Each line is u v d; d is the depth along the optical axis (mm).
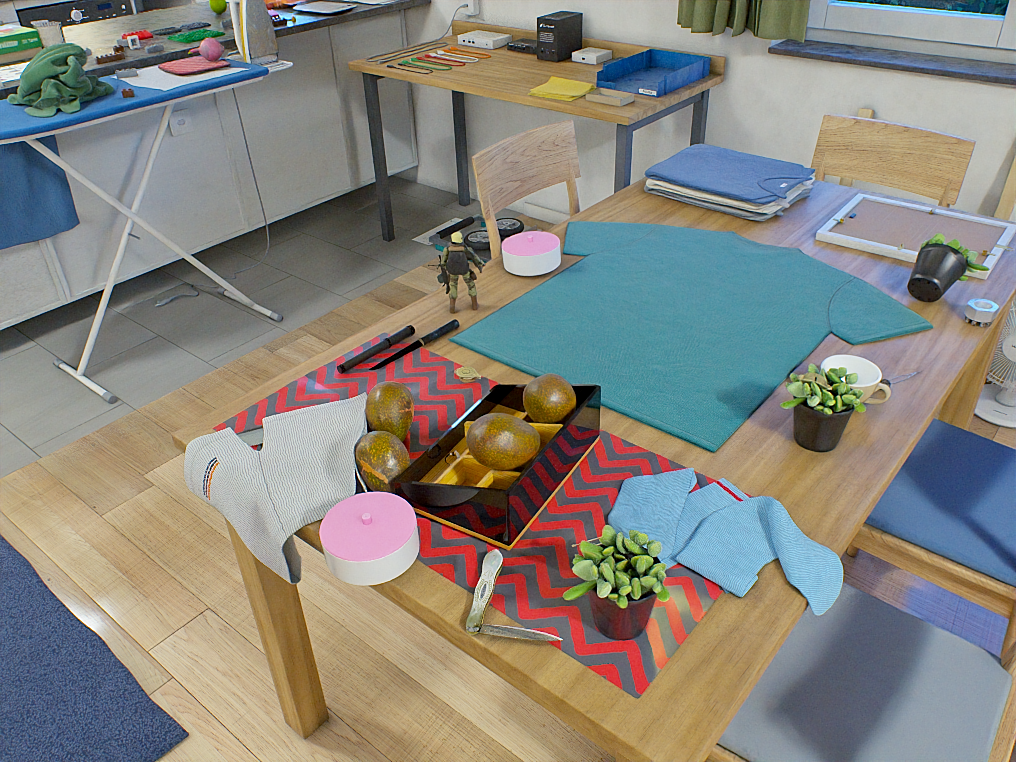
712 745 845
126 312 3196
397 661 1822
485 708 1719
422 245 3631
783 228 1858
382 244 3652
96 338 3037
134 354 2937
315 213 3970
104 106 2380
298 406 1335
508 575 1022
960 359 1395
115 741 1669
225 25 3201
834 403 1146
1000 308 1534
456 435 1210
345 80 3699
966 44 2582
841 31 2796
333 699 1747
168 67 2691
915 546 1470
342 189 3895
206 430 1290
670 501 1115
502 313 1563
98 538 2169
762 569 1019
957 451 1650
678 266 1705
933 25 2598
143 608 1968
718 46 2936
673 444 1228
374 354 1446
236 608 1960
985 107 2493
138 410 2650
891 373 1367
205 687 1782
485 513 1034
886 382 1314
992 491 1551
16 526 2218
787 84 2840
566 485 1158
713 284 1635
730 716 866
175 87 2534
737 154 2105
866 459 1187
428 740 1662
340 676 1794
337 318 3110
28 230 2615
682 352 1430
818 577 1001
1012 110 2452
